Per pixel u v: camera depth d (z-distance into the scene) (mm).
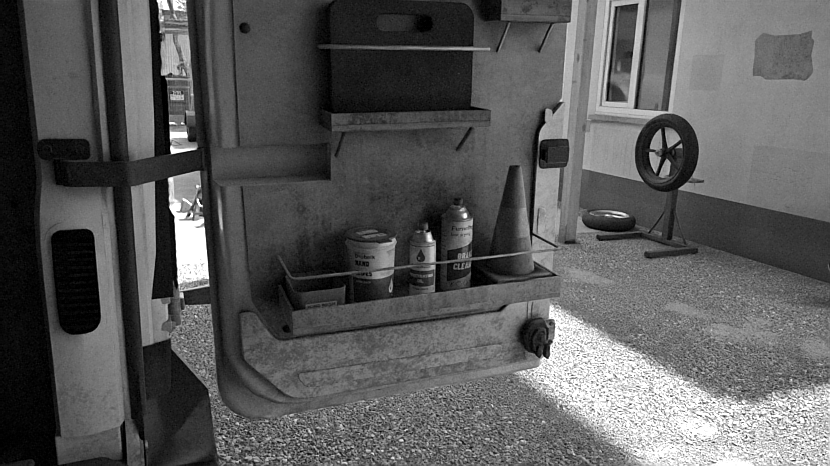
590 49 4771
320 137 1245
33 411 1213
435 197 1369
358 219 1319
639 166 5152
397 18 1238
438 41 1243
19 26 1069
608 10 6060
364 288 1252
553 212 1479
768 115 4615
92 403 1121
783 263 4583
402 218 1354
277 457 2122
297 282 1288
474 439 2285
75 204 1050
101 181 1039
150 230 1189
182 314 3343
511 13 1251
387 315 1237
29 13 981
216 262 1317
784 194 4542
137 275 1187
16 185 1119
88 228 1057
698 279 4281
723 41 4920
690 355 3051
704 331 3362
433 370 1476
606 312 3588
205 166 1229
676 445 2279
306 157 1318
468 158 1373
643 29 5692
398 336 1418
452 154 1357
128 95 1107
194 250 4544
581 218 6096
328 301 1210
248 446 2182
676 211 5456
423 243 1258
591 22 4722
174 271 1290
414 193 1349
